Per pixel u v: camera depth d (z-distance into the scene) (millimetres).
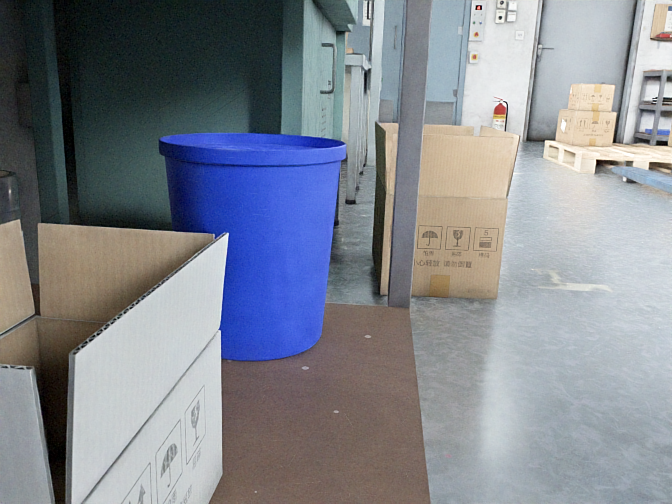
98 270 553
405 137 994
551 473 848
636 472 857
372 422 695
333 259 1864
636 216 2725
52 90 1160
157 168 1252
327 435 666
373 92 3274
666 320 1453
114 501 353
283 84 1110
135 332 351
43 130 1170
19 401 281
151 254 544
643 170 3741
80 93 1226
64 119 1440
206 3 1162
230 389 758
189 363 470
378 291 1584
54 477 572
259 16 1160
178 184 794
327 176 812
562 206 2905
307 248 817
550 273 1800
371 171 3890
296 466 609
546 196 3176
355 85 2626
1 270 520
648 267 1905
